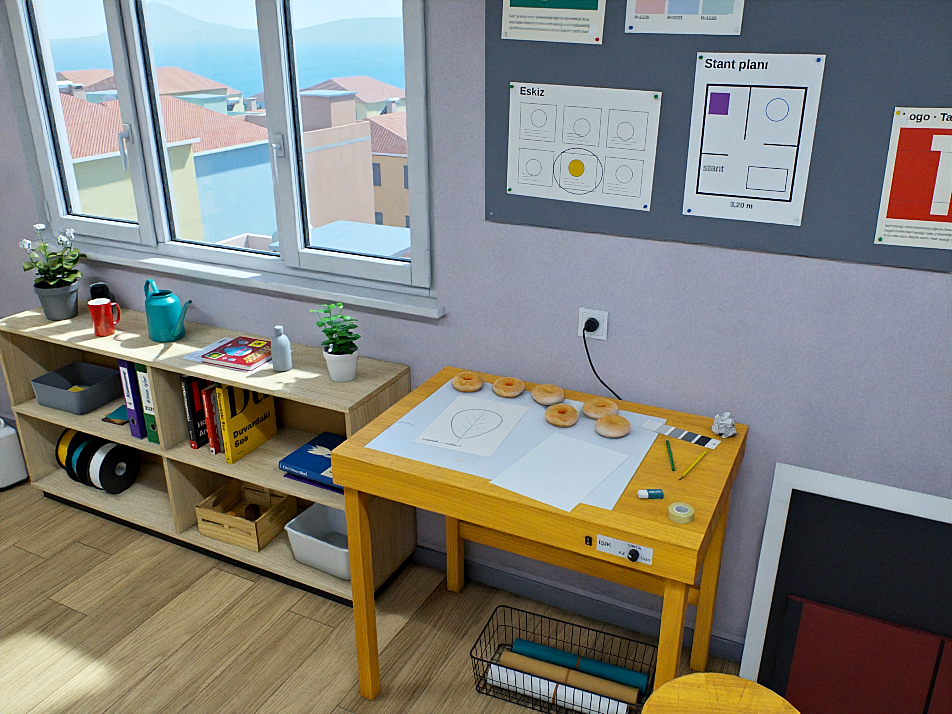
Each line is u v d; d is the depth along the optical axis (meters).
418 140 2.302
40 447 3.195
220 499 3.038
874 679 2.101
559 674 2.287
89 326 2.900
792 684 2.201
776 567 2.186
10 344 3.005
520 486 1.819
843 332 1.943
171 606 2.635
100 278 3.100
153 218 2.920
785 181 1.870
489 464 1.911
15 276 3.339
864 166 1.787
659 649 1.752
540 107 2.071
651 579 2.342
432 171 2.342
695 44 1.855
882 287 1.869
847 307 1.919
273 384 2.432
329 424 2.808
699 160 1.940
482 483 1.832
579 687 2.260
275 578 2.755
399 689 2.307
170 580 2.758
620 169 2.035
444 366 2.512
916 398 1.921
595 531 1.696
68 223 3.107
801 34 1.752
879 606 2.081
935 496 1.976
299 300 2.684
